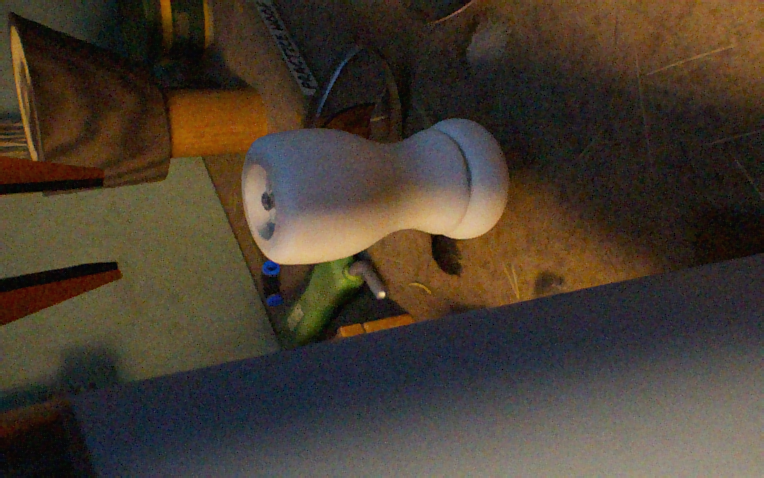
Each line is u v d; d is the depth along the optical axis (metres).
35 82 0.426
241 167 0.665
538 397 0.085
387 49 0.410
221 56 0.662
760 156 0.229
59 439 0.075
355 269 0.458
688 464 0.082
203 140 0.524
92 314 0.616
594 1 0.276
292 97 0.490
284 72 0.495
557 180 0.307
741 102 0.232
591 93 0.284
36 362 0.578
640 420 0.085
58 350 0.589
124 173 0.489
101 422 0.077
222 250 0.694
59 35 0.460
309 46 0.498
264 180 0.294
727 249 0.235
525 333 0.098
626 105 0.270
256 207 0.295
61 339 0.595
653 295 0.112
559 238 0.311
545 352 0.093
